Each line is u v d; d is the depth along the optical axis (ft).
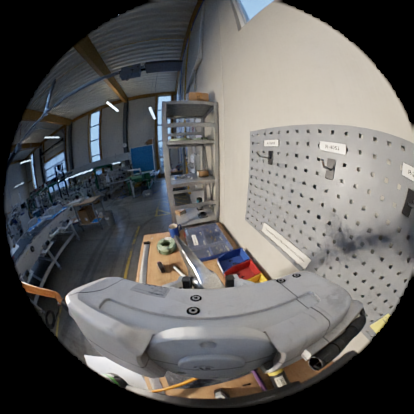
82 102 7.754
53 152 9.479
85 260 3.791
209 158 3.727
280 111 0.988
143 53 5.047
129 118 18.017
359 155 0.362
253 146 1.546
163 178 24.661
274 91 0.926
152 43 3.800
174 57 7.908
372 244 0.279
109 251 5.093
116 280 0.221
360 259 0.356
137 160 20.946
